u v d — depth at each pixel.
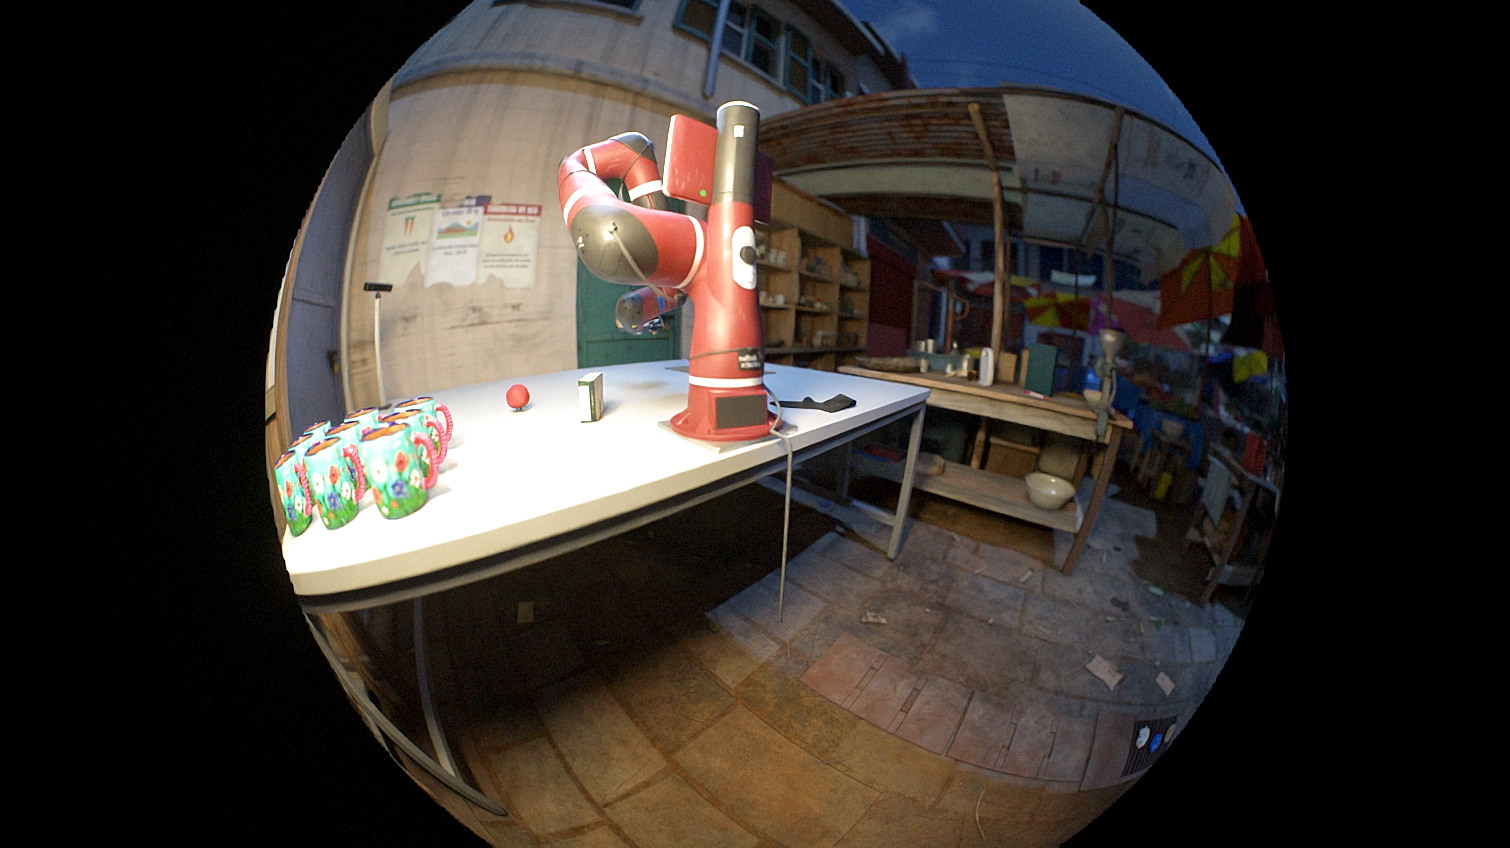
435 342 1.128
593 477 0.401
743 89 2.116
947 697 0.699
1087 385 2.519
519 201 1.277
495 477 0.363
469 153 0.918
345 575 0.104
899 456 1.963
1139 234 1.259
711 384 0.545
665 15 1.280
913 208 2.955
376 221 0.610
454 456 0.403
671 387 1.028
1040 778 0.309
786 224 2.499
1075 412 1.043
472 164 0.966
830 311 3.214
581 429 0.588
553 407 0.740
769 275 2.862
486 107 0.840
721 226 0.502
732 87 2.031
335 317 0.514
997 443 1.872
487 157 1.017
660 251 0.465
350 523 0.160
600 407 0.671
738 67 1.985
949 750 0.521
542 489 0.353
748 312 0.540
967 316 10.436
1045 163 1.112
